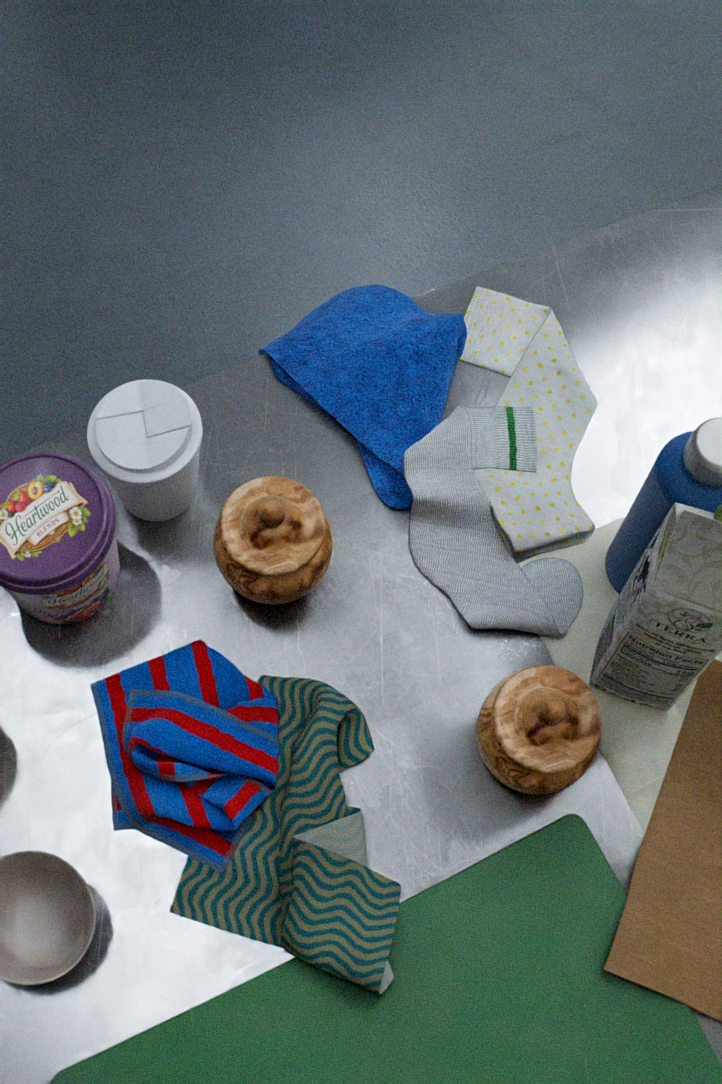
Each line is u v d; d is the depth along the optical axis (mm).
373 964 912
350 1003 920
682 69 2413
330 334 1127
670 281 1193
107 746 998
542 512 1080
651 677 959
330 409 1107
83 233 2194
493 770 957
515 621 1038
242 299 2156
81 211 2212
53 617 1015
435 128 2318
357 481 1097
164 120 2298
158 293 2153
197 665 1014
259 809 982
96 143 2272
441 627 1051
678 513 843
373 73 2364
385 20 2420
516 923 949
